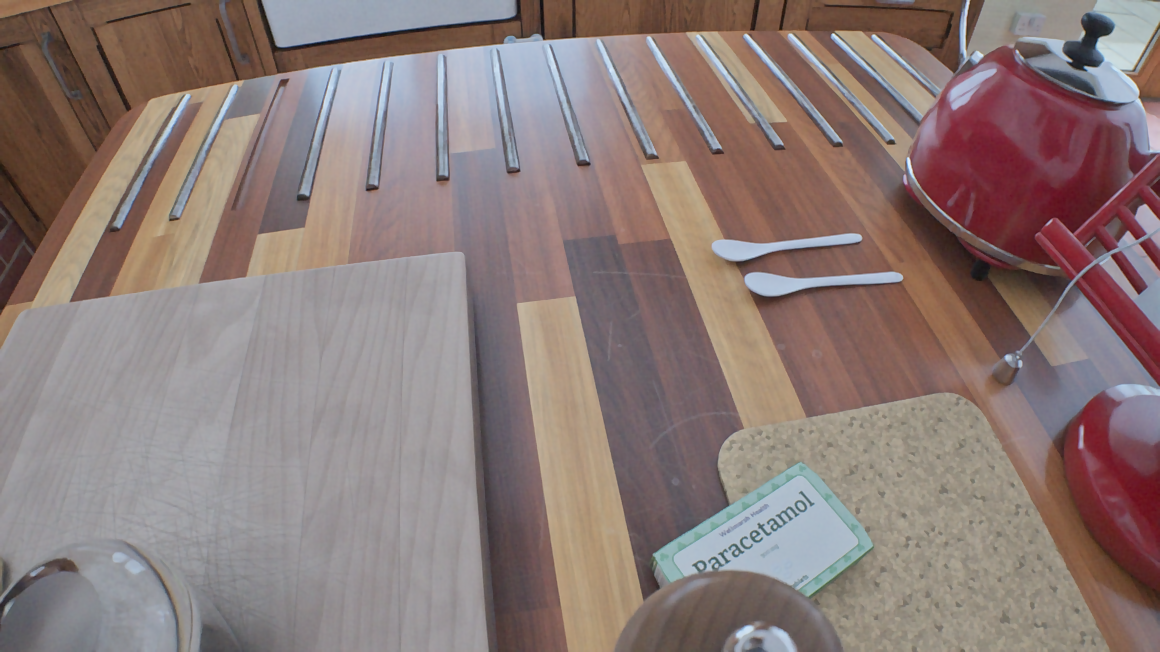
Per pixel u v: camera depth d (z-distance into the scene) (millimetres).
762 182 540
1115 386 362
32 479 303
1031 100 387
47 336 374
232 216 522
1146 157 380
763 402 391
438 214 515
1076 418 359
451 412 336
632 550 330
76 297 461
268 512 296
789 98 640
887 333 426
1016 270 469
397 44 1423
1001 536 320
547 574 322
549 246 487
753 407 388
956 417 374
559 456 368
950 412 377
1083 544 315
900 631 290
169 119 634
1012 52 417
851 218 509
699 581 115
